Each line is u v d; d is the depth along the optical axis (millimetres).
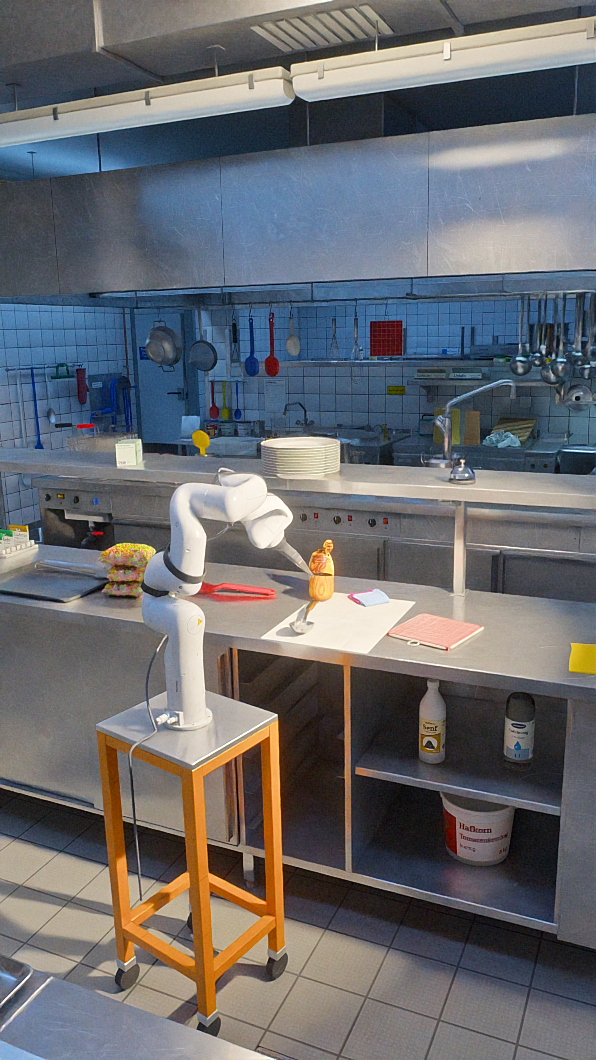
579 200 3201
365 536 4038
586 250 3231
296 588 2747
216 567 3015
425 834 2581
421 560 3946
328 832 2602
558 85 4608
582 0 2613
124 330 8174
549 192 3238
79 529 5190
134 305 6445
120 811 2100
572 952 2313
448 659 2125
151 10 2848
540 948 2331
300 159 3615
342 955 2322
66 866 2740
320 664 2975
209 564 3056
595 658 2104
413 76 2687
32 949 2364
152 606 2006
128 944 2184
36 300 5451
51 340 7283
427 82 2725
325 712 3013
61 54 3031
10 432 6913
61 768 2799
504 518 3706
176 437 10283
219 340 7493
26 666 2757
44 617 2609
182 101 3020
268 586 2774
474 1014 2108
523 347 4449
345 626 2380
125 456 2964
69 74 3257
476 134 3299
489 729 2543
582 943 2128
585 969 2249
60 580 2881
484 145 3296
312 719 2971
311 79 2811
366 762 2363
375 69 2718
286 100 2928
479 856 2408
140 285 4087
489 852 2404
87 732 2683
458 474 2471
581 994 2164
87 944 2382
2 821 3004
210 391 7648
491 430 6636
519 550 3742
